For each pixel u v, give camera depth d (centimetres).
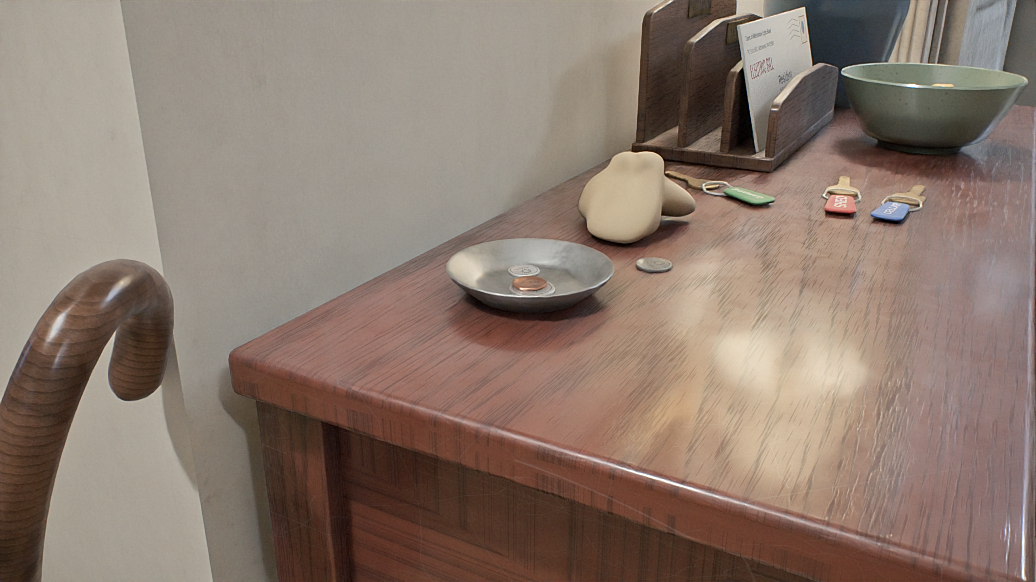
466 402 36.0
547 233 56.9
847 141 83.3
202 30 39.5
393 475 41.6
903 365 39.3
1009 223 59.2
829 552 28.6
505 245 50.6
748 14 85.0
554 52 70.0
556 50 70.2
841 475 31.2
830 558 28.6
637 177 55.3
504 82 63.9
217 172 41.7
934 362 39.6
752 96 72.5
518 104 66.4
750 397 36.5
